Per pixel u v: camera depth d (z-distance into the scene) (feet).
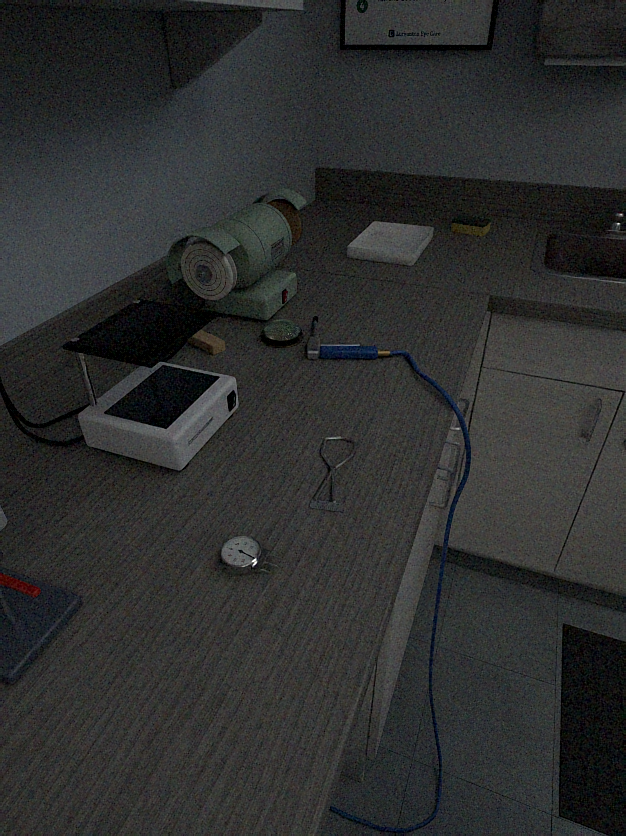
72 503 2.114
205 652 1.603
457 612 5.137
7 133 2.446
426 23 4.765
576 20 4.105
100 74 2.866
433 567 5.571
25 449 2.391
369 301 3.701
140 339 2.120
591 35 4.148
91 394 2.241
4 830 1.245
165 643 1.627
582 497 4.556
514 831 3.726
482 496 4.892
